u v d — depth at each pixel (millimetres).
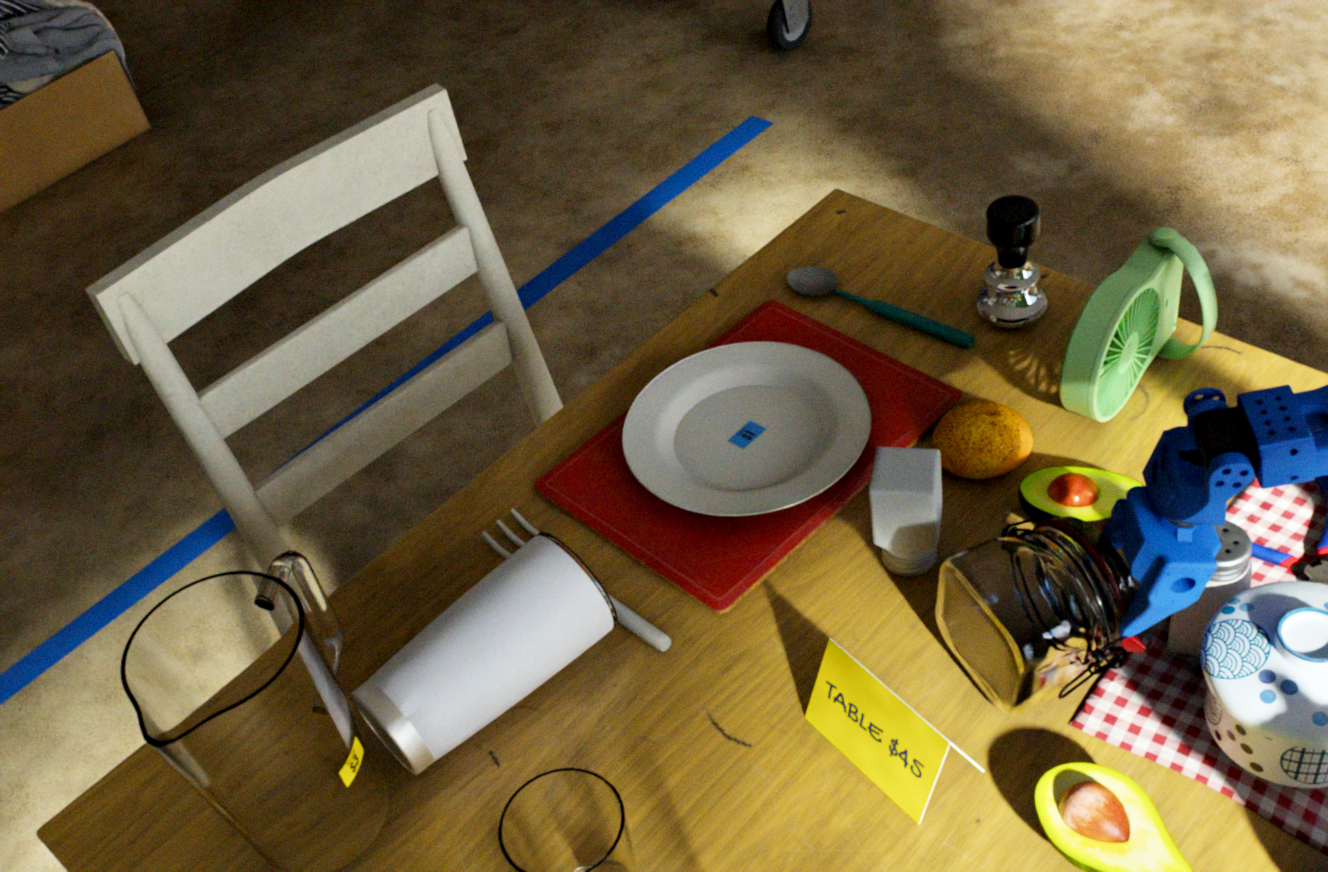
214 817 1007
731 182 2748
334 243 2810
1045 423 1149
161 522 2326
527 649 989
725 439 1177
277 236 1342
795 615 1053
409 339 2562
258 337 2634
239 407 1360
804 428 1171
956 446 1107
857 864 907
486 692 980
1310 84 2683
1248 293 2311
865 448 1152
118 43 3122
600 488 1166
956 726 966
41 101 3038
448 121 1399
